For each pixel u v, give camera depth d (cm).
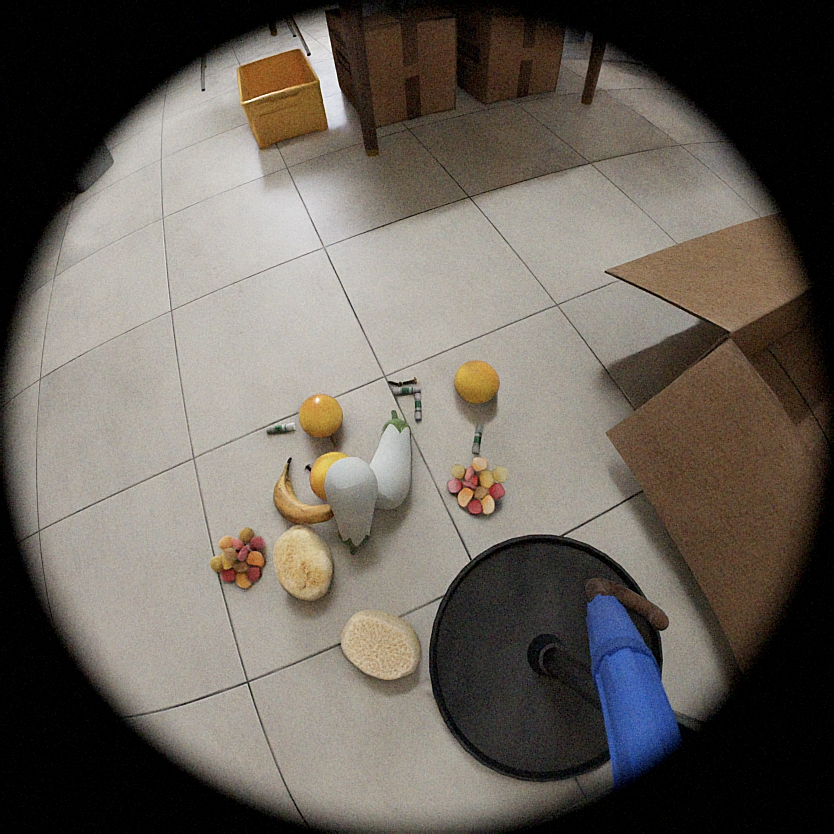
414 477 63.5
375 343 74.9
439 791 44.9
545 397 68.1
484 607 53.6
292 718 49.7
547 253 82.4
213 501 63.6
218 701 50.7
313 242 87.9
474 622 52.9
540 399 68.0
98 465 67.6
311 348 75.3
